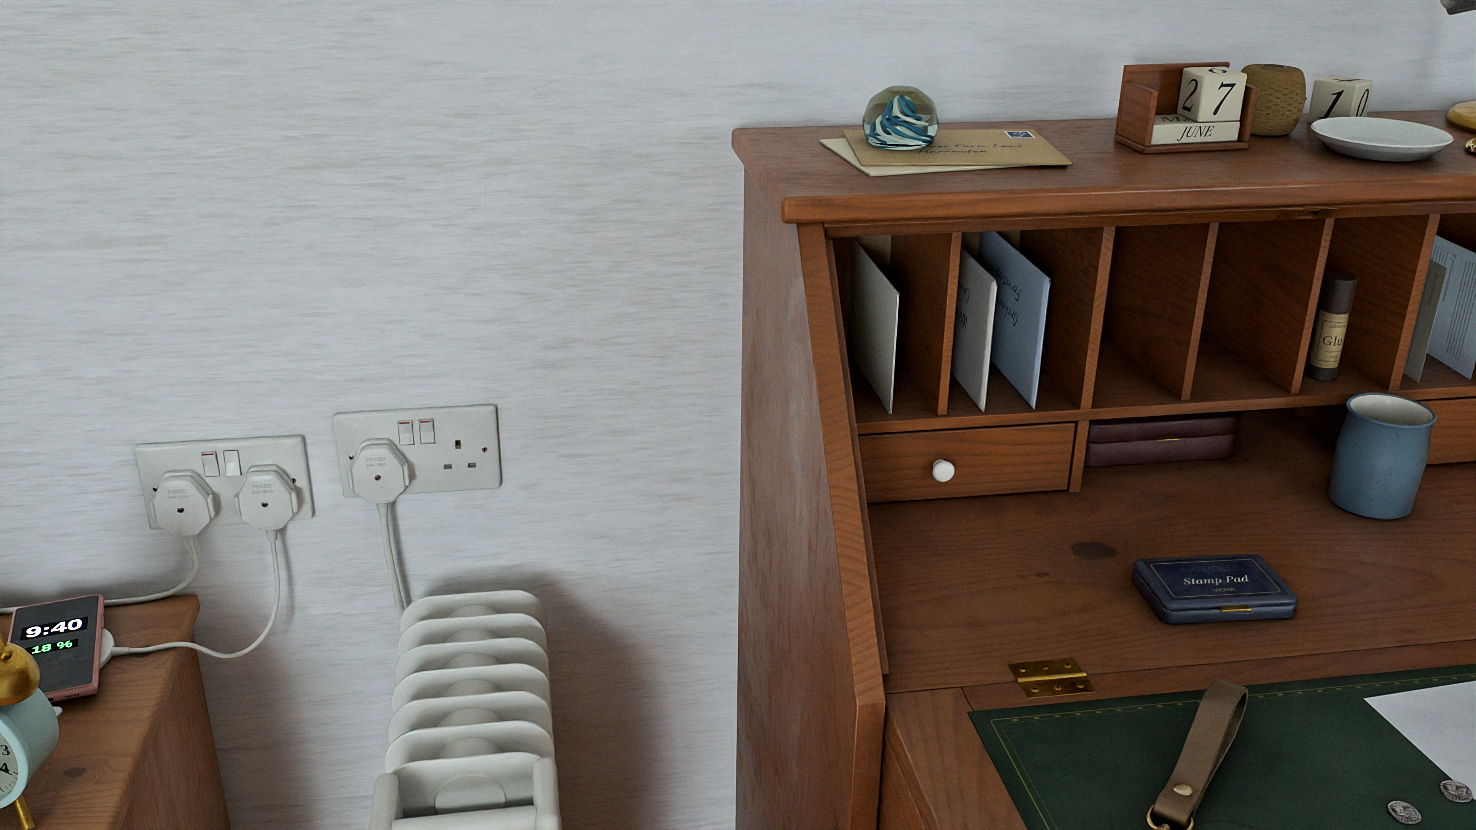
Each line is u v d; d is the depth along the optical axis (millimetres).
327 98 1108
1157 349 1163
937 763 819
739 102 1164
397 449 1234
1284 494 1144
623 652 1383
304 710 1350
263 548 1268
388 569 1272
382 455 1216
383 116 1121
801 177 993
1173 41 1204
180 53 1075
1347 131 1120
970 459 1113
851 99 1179
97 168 1102
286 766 1375
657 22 1125
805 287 942
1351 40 1231
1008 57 1186
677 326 1242
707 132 1171
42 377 1166
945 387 1086
